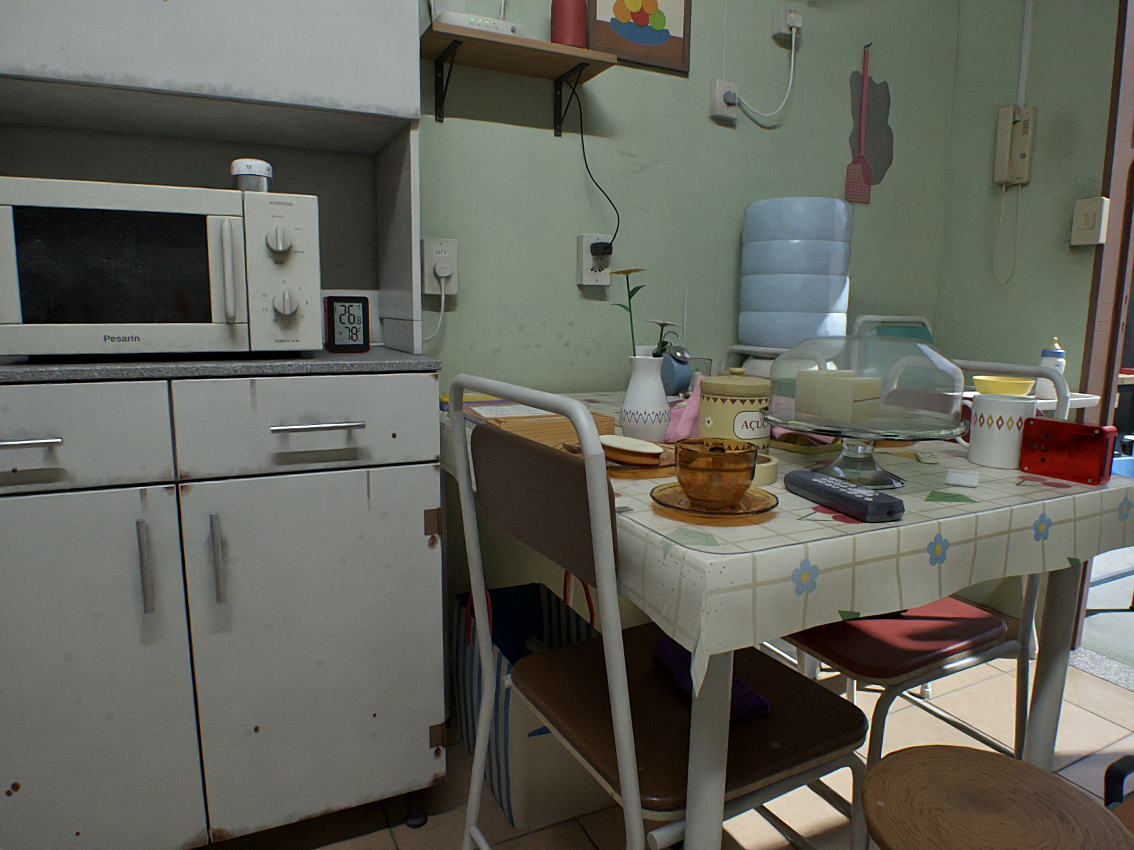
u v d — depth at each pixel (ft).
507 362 5.555
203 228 4.226
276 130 4.177
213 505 3.485
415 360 3.810
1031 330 6.685
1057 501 2.660
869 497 2.382
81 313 4.024
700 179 6.062
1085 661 6.575
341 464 3.728
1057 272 6.435
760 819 4.499
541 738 4.275
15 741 3.250
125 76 3.323
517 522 2.779
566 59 4.898
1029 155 6.531
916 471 3.106
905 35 6.838
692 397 3.682
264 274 3.567
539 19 5.250
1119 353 6.415
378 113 3.851
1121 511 2.882
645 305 6.011
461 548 5.614
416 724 4.137
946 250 7.440
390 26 3.807
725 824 4.453
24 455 3.108
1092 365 6.245
